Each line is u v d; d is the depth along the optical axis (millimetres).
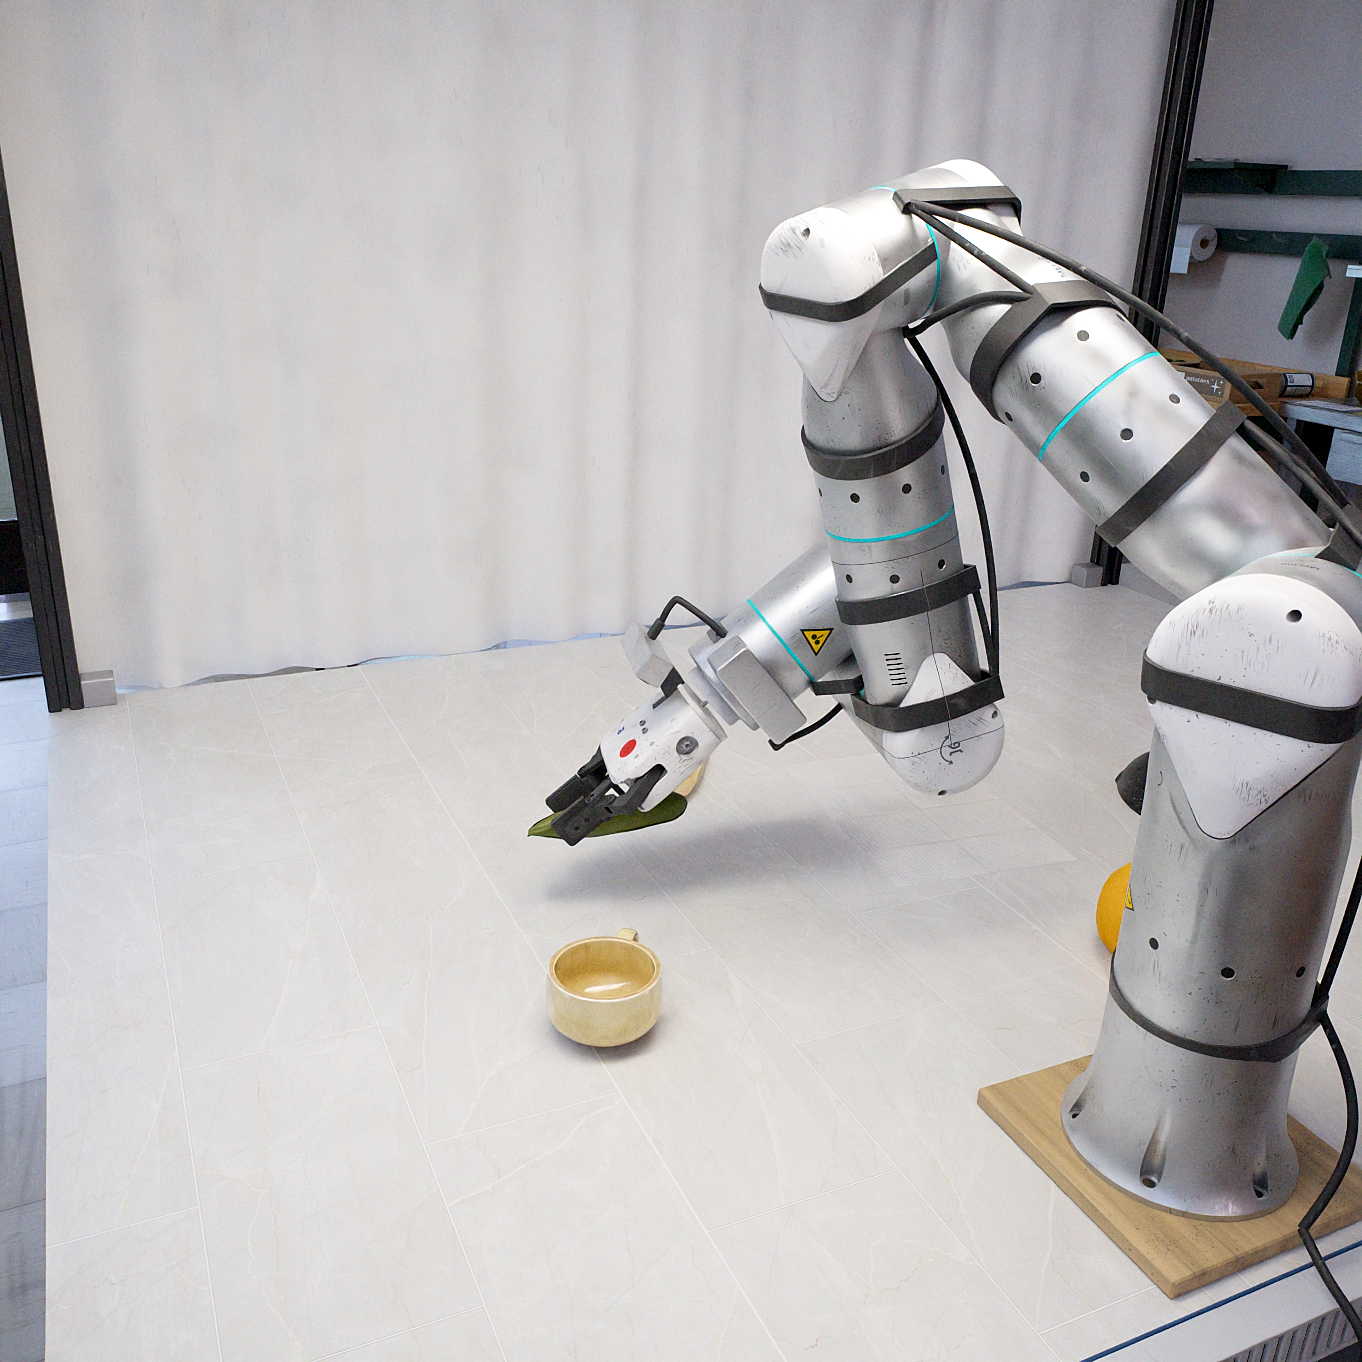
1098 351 833
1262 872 762
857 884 1260
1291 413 3874
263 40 1493
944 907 1224
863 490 961
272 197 1555
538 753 1526
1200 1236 823
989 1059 1010
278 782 1430
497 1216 840
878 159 1869
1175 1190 841
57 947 1113
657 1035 1025
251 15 1481
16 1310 1722
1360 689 698
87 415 1558
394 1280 788
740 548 2014
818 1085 974
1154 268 2073
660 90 1700
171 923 1155
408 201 1618
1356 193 3965
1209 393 3988
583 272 1739
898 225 876
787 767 1511
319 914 1177
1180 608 742
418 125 1590
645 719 1161
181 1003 1044
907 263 875
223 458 1631
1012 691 1770
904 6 1800
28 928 2588
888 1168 893
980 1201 866
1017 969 1129
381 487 1733
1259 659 713
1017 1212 858
